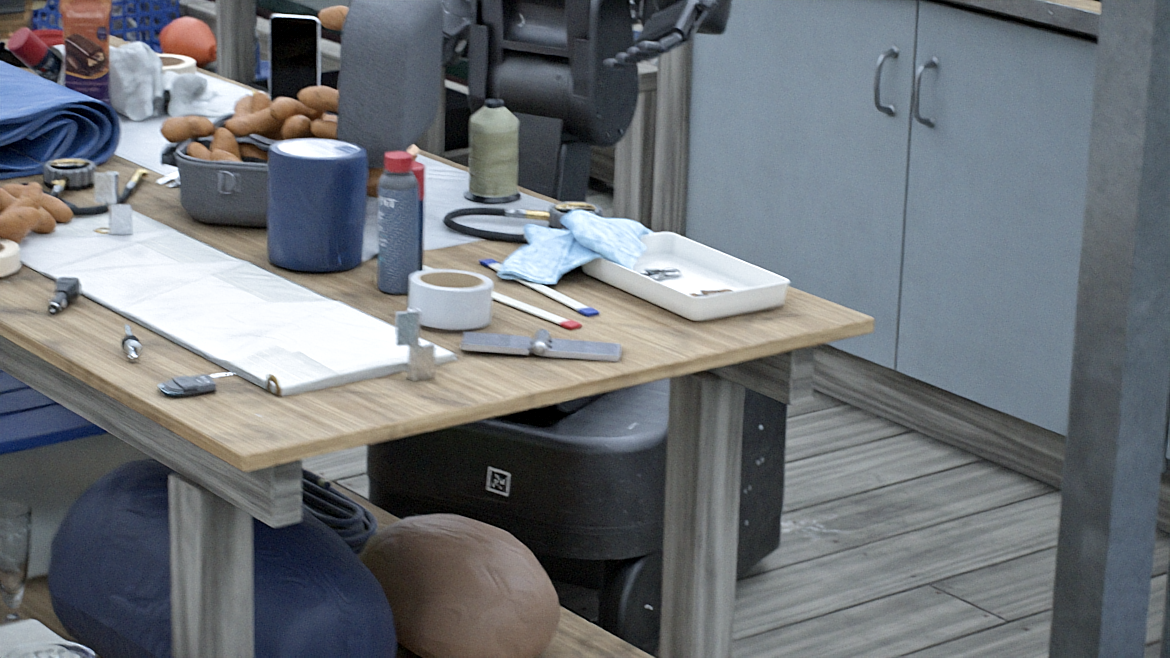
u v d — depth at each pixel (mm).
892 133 5368
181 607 3332
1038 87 5053
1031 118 5079
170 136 3970
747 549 4711
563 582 4640
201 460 3257
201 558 3278
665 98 5861
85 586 3791
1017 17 5094
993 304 5229
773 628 4626
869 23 5369
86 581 3790
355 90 3783
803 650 4544
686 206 5889
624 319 3547
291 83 4445
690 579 3771
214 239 3835
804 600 4735
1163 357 3372
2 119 4069
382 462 4500
